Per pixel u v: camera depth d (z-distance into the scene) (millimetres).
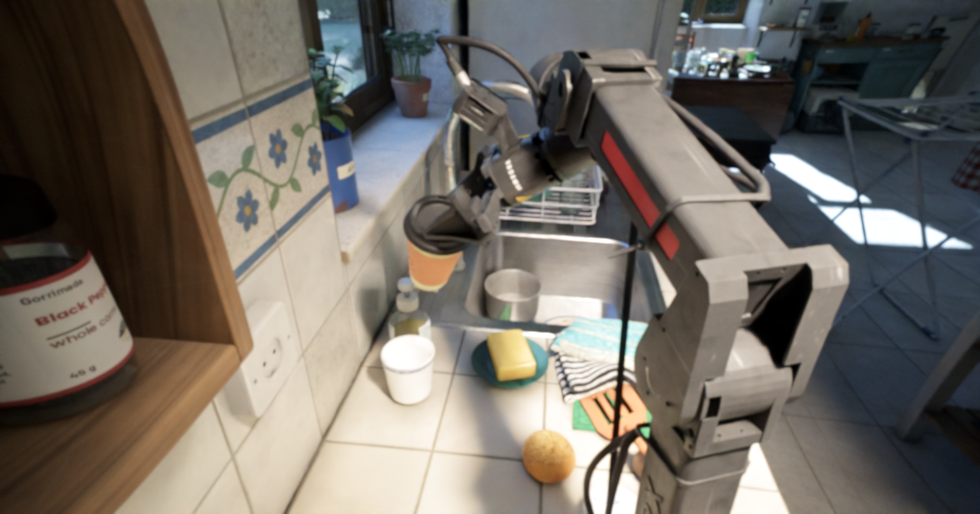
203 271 257
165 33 388
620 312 1282
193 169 236
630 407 791
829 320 293
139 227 247
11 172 239
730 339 279
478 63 1543
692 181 324
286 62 553
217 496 494
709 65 3906
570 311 1304
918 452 1920
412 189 1095
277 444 599
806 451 1886
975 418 1870
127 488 217
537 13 1459
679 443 336
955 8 5382
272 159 538
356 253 768
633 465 682
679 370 295
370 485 668
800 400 2102
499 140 504
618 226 1354
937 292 2837
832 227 3499
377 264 900
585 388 780
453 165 1009
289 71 560
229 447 507
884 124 2126
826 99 5237
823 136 5340
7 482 213
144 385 252
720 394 299
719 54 4535
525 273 1319
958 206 3822
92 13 200
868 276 2959
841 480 1792
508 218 1323
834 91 5270
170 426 236
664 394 314
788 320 321
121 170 232
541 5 1448
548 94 504
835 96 5214
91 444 224
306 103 602
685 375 290
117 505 214
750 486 687
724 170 464
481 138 1659
